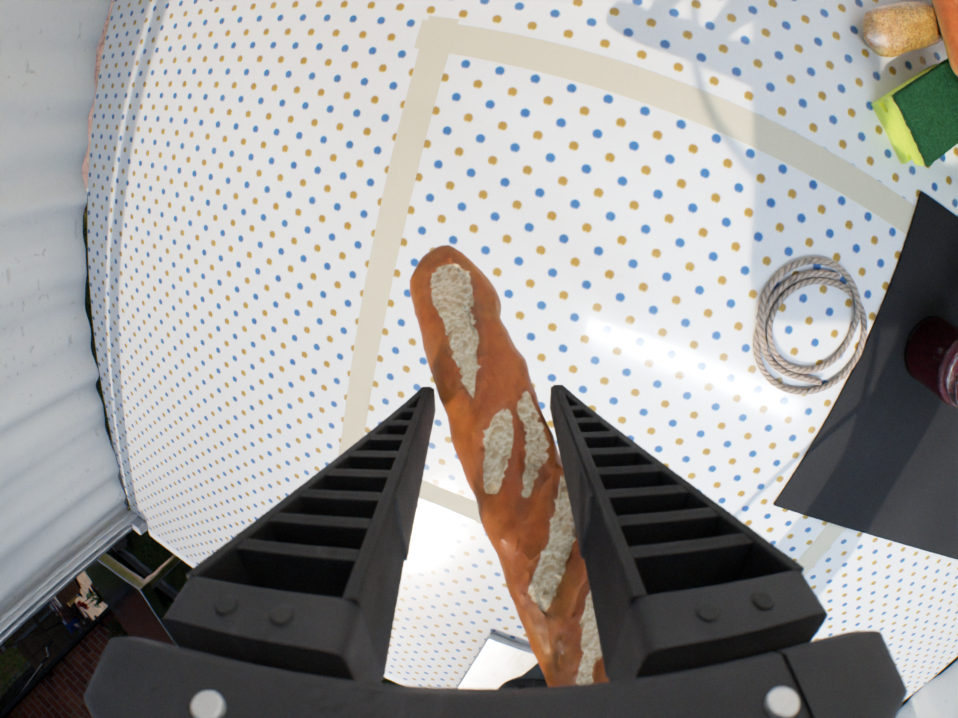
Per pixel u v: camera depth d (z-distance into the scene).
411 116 0.361
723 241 0.332
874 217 0.279
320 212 0.420
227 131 0.411
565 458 0.144
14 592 0.498
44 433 0.558
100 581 1.262
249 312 0.491
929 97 0.192
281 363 0.505
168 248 0.495
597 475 0.113
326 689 0.052
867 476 0.356
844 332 0.323
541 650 0.143
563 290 0.387
